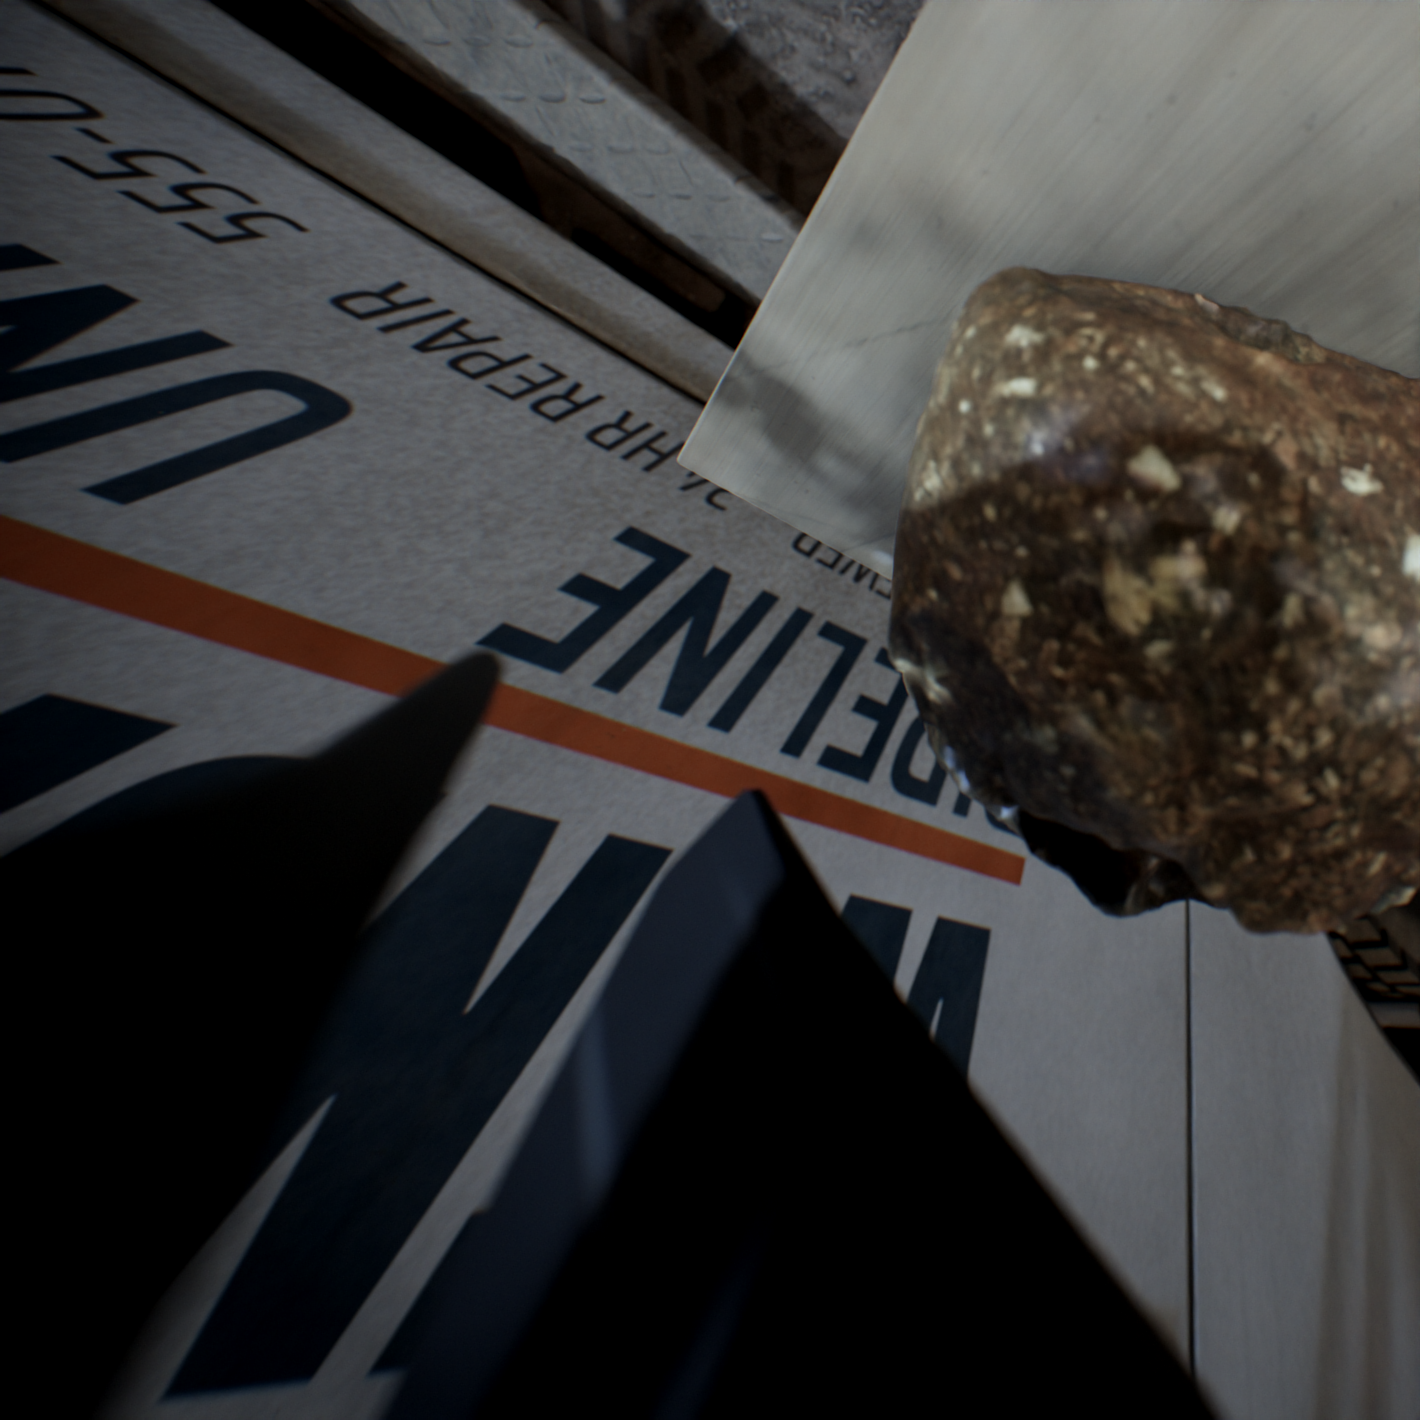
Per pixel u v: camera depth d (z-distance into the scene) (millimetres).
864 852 332
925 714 87
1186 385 72
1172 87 87
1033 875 402
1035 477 68
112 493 214
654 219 507
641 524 341
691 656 322
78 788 180
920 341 122
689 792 289
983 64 87
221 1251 160
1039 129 93
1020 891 389
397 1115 189
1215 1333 333
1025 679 72
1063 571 68
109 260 245
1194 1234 355
